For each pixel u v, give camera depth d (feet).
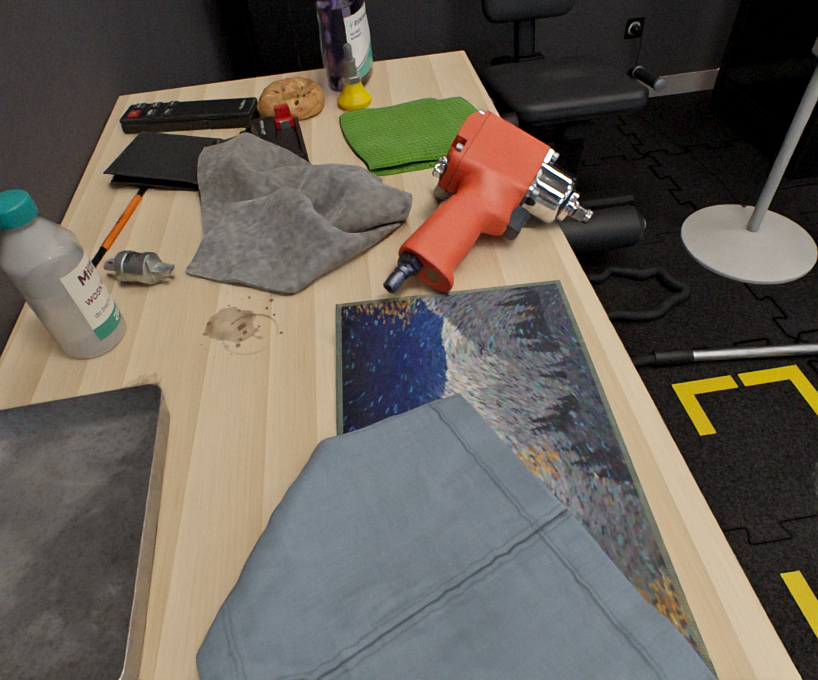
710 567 1.082
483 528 1.148
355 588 1.080
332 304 1.645
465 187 1.673
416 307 1.598
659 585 1.058
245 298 1.689
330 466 1.216
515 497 1.188
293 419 1.384
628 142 7.713
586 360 1.429
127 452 1.349
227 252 1.787
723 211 6.445
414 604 1.060
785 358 5.098
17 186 1.820
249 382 1.472
